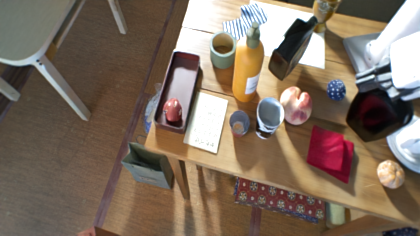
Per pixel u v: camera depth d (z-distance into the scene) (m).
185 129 0.681
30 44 1.040
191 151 0.663
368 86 0.518
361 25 0.857
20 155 1.392
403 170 0.648
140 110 1.513
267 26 0.850
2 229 1.237
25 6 1.129
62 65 1.648
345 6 1.703
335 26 0.854
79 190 1.315
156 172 1.108
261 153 0.663
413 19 0.620
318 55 0.801
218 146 0.670
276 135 0.685
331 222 1.194
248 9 0.858
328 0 0.733
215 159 0.655
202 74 0.766
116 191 1.315
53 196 1.301
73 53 1.690
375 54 0.745
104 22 1.810
